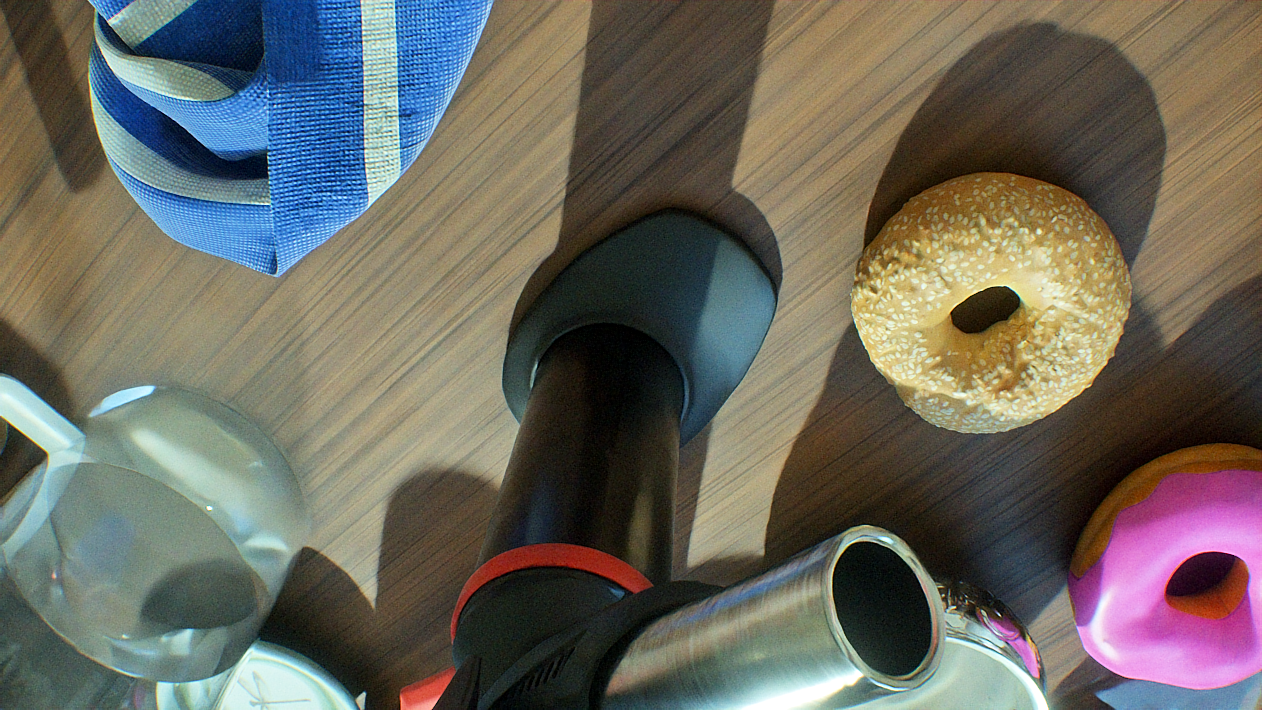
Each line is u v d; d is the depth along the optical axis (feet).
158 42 1.002
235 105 0.984
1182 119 1.041
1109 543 1.163
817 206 1.121
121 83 1.056
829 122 1.080
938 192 1.054
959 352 1.117
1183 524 1.117
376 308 1.222
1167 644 1.192
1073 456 1.229
